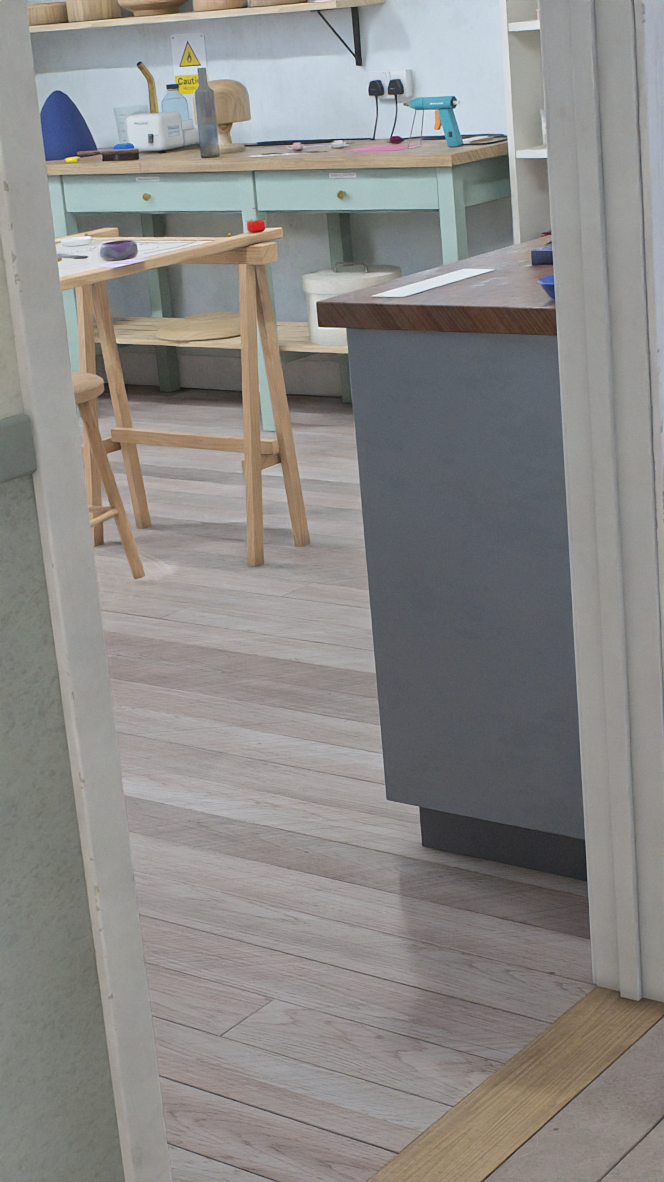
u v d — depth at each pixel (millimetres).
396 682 3289
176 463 6280
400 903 3181
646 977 2814
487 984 2904
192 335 6785
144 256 4756
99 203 6789
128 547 4995
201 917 3195
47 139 6989
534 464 3014
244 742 3918
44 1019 1804
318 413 6817
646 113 2460
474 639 3171
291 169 6229
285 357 6619
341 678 4224
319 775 3723
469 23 6354
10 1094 1780
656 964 2797
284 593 4846
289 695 4152
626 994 2827
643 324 2535
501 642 3141
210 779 3751
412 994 2896
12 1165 1791
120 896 1846
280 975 2986
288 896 3241
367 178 6120
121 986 1860
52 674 1767
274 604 4768
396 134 6629
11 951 1762
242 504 5714
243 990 2950
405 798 3346
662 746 2693
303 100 6810
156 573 5110
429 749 3287
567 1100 2590
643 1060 2668
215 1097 2674
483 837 3297
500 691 3169
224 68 6969
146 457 6398
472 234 6562
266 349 5045
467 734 3232
